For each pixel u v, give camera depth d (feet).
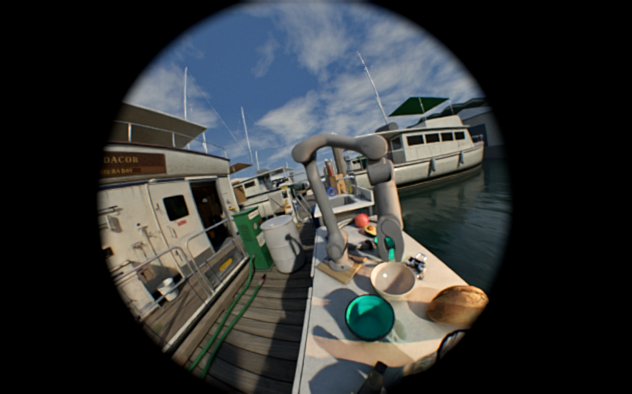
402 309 0.646
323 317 0.827
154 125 5.822
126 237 2.619
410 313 0.582
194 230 6.572
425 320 0.471
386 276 0.990
